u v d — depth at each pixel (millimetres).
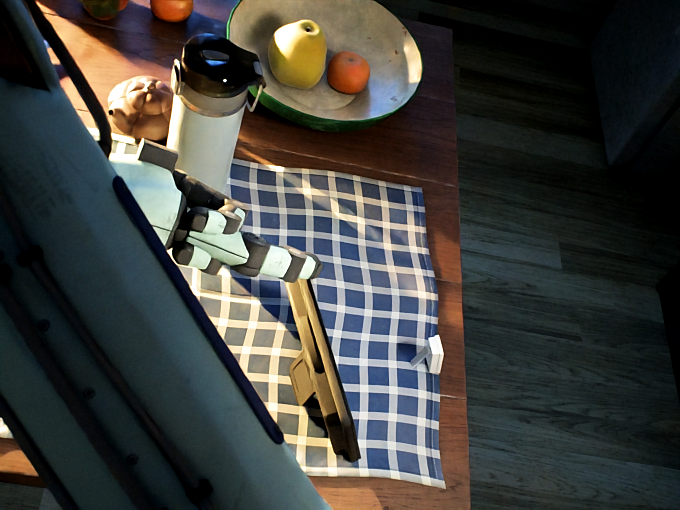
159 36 1338
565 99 2643
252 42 1343
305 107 1311
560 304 2210
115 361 346
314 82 1319
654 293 2301
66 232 343
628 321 2229
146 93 1186
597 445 2010
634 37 2441
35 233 339
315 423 1046
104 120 391
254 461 370
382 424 1065
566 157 2506
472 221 2294
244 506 359
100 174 365
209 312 1096
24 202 338
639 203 2471
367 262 1193
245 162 1239
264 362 1075
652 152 2409
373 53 1393
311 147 1285
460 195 2335
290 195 1226
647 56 2348
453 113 1392
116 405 346
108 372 341
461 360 1142
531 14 2783
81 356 343
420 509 1018
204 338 375
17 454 949
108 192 365
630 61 2438
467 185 2360
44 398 346
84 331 339
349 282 1168
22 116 344
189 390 357
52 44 387
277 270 763
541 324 2162
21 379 347
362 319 1141
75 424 345
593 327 2193
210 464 356
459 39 2684
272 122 1294
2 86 341
